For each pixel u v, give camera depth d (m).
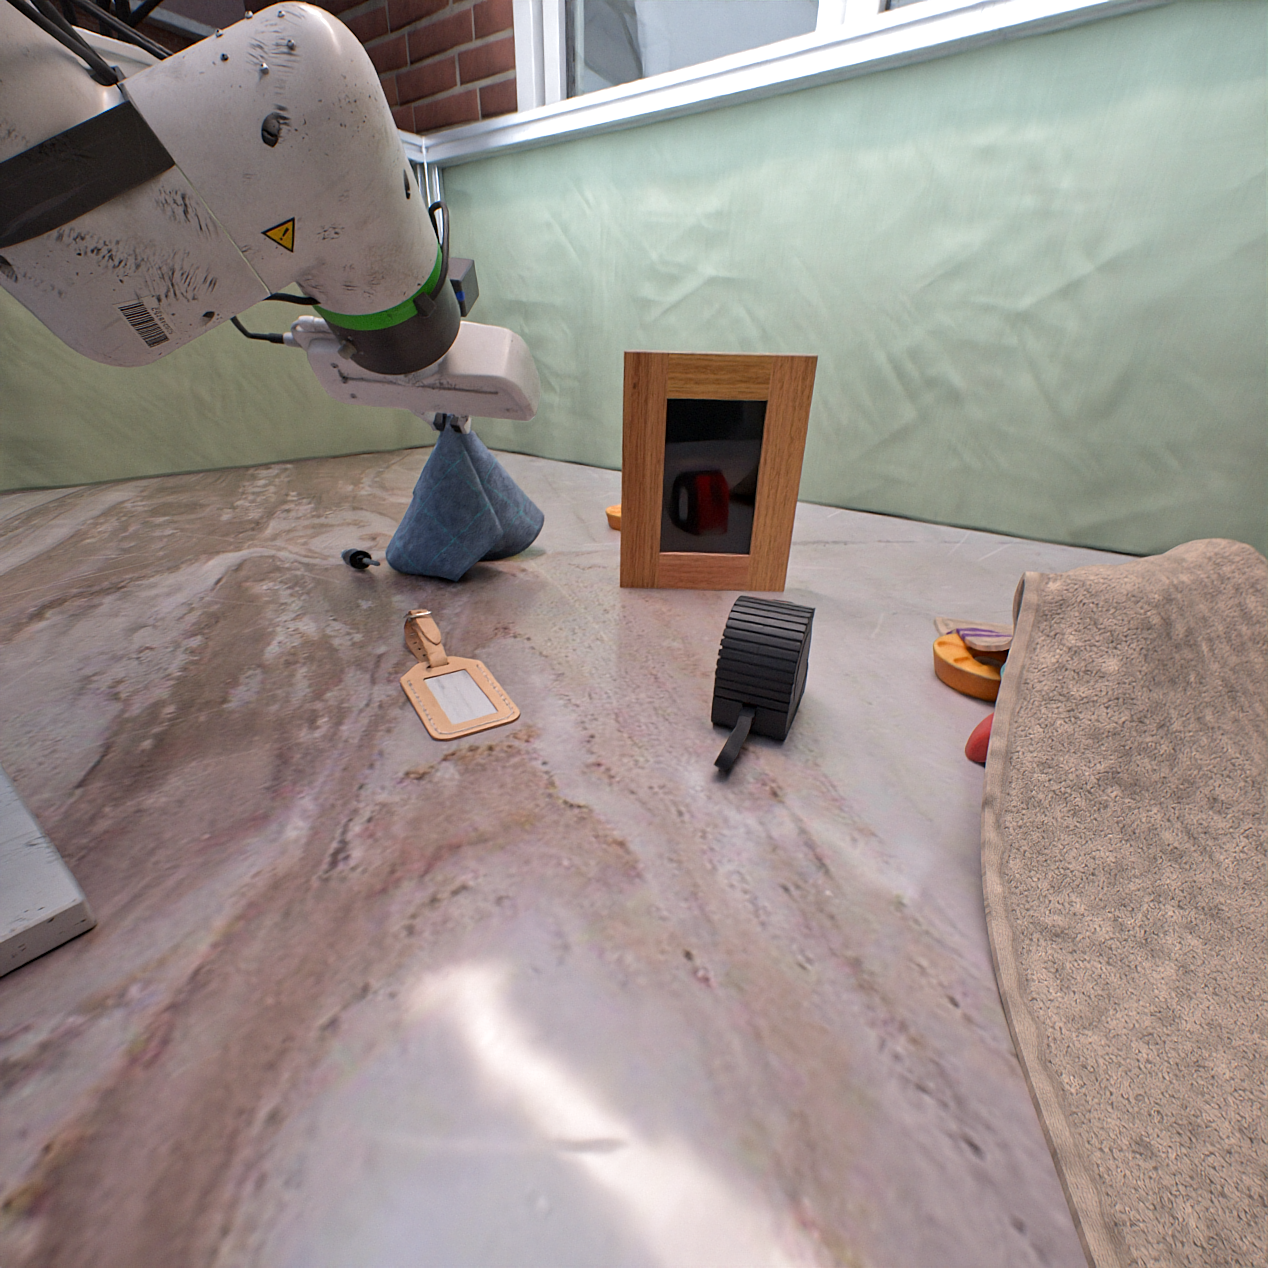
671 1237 0.175
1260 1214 0.182
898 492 0.931
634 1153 0.193
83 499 0.910
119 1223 0.176
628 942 0.259
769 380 0.550
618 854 0.303
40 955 0.250
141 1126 0.197
